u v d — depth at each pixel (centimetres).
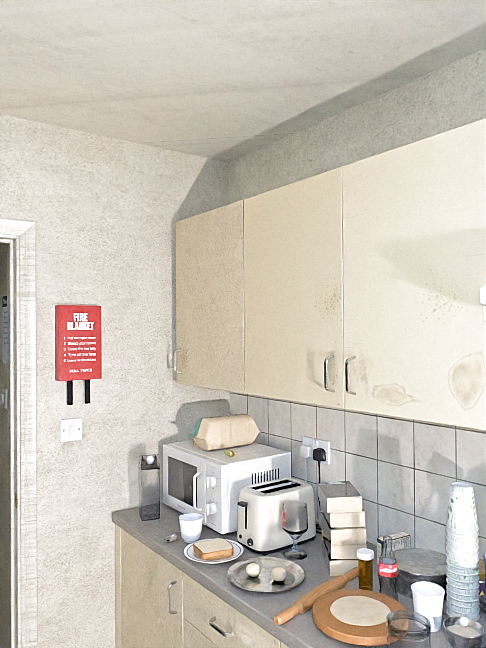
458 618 132.5
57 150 212.8
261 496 180.3
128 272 229.7
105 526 222.4
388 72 170.4
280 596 151.5
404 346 139.4
